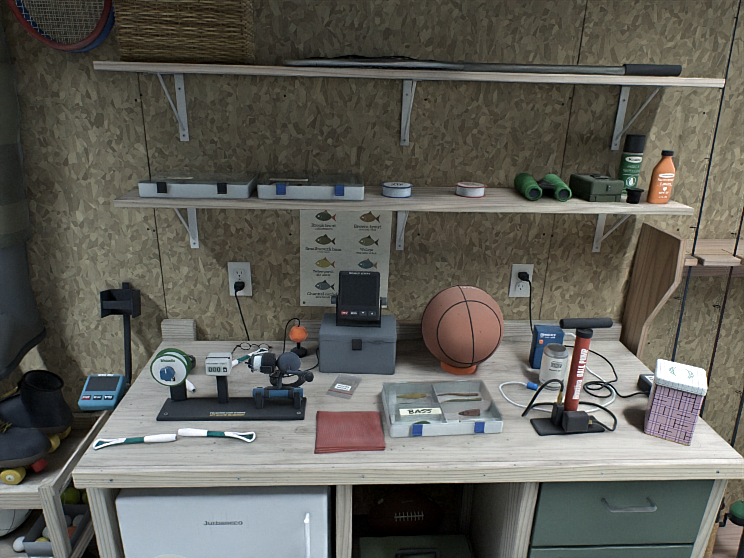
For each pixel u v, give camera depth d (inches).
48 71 55.90
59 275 63.80
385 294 66.69
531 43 57.26
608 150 61.74
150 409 52.25
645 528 50.67
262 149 59.78
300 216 62.64
